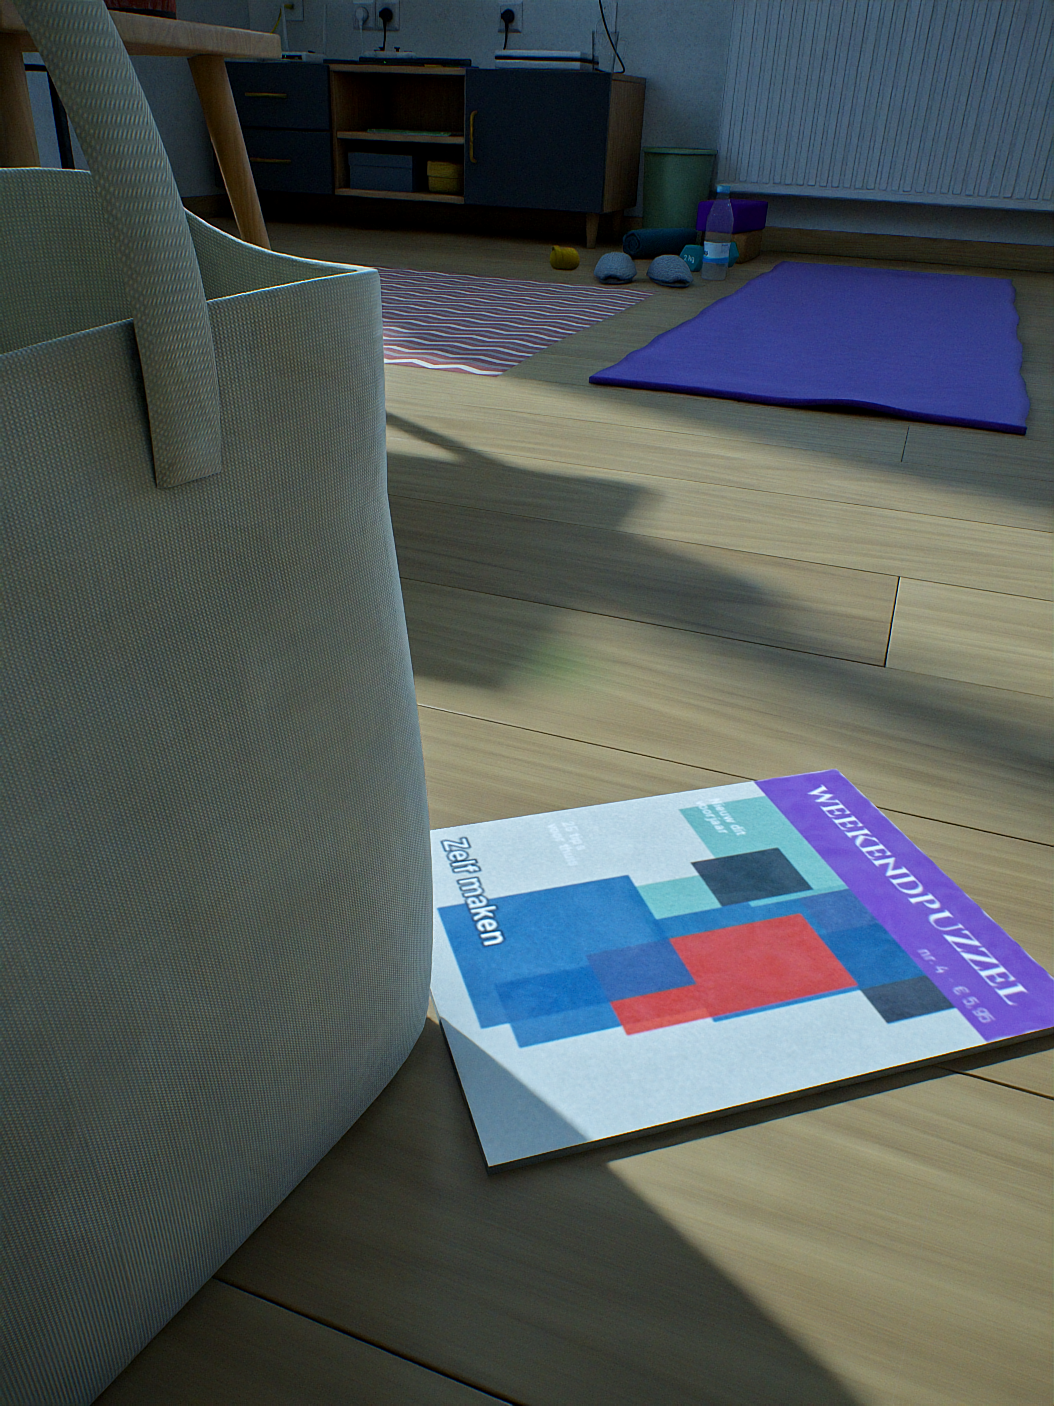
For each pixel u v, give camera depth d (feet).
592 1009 1.516
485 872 1.780
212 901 0.969
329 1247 1.203
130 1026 0.914
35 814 0.801
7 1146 0.824
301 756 1.029
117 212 0.749
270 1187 1.171
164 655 0.881
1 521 0.735
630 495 3.629
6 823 0.780
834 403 4.747
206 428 0.852
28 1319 0.890
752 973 1.592
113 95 0.739
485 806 1.977
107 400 0.783
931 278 9.023
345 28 11.190
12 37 3.252
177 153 10.876
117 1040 0.903
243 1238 1.160
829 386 5.167
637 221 11.006
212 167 11.428
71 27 0.711
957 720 2.331
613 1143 1.337
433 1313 1.141
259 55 4.236
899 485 3.845
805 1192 1.287
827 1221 1.254
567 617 2.731
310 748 1.037
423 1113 1.368
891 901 1.752
